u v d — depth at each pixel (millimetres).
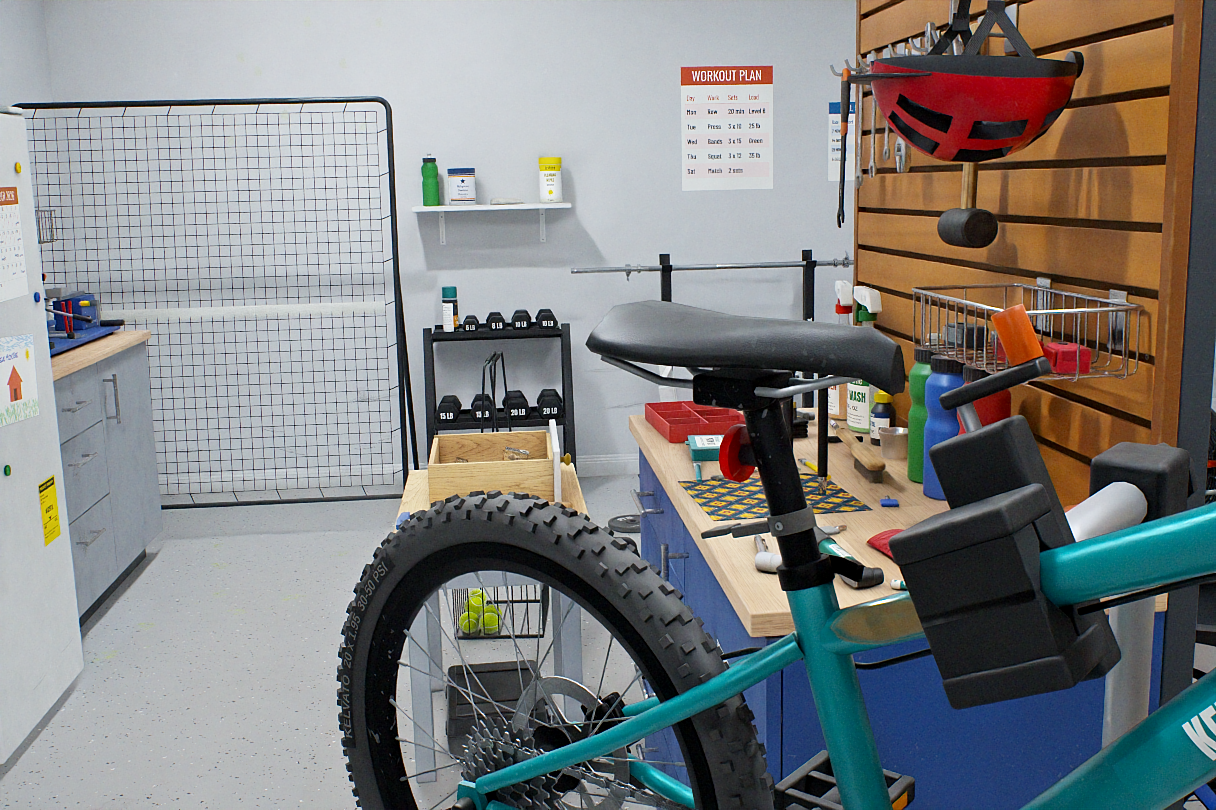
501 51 5406
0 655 2882
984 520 717
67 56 5225
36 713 3087
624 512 5131
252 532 4960
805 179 5646
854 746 827
